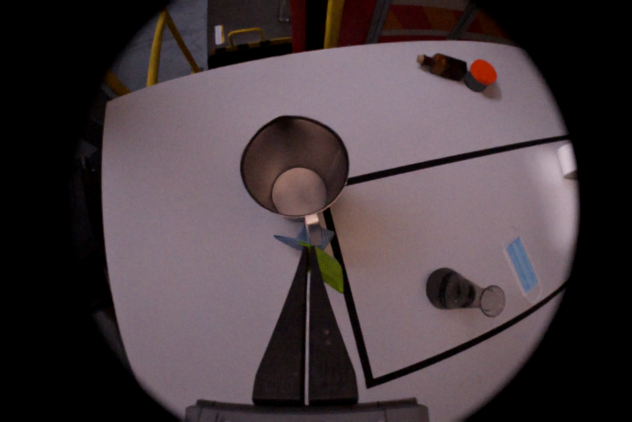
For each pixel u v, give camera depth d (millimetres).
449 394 401
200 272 415
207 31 1506
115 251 408
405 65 534
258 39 1514
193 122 468
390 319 424
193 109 474
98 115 526
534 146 523
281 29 1544
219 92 485
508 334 431
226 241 429
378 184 471
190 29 1503
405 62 536
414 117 507
